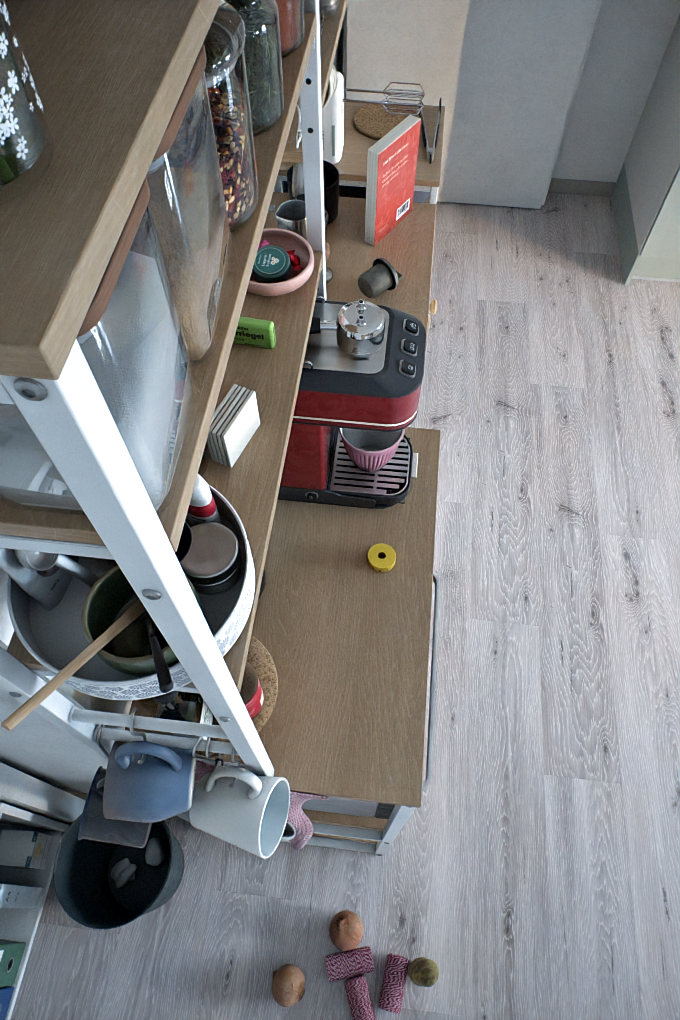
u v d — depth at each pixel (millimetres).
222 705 549
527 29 2301
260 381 750
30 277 213
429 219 1498
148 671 529
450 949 1532
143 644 570
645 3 2322
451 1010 1475
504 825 1662
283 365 762
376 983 1499
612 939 1543
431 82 2479
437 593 1245
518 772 1724
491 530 2081
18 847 1485
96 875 1541
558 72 2403
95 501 280
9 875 1563
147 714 929
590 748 1755
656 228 2393
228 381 749
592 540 2065
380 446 1104
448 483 2168
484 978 1504
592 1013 1473
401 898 1582
